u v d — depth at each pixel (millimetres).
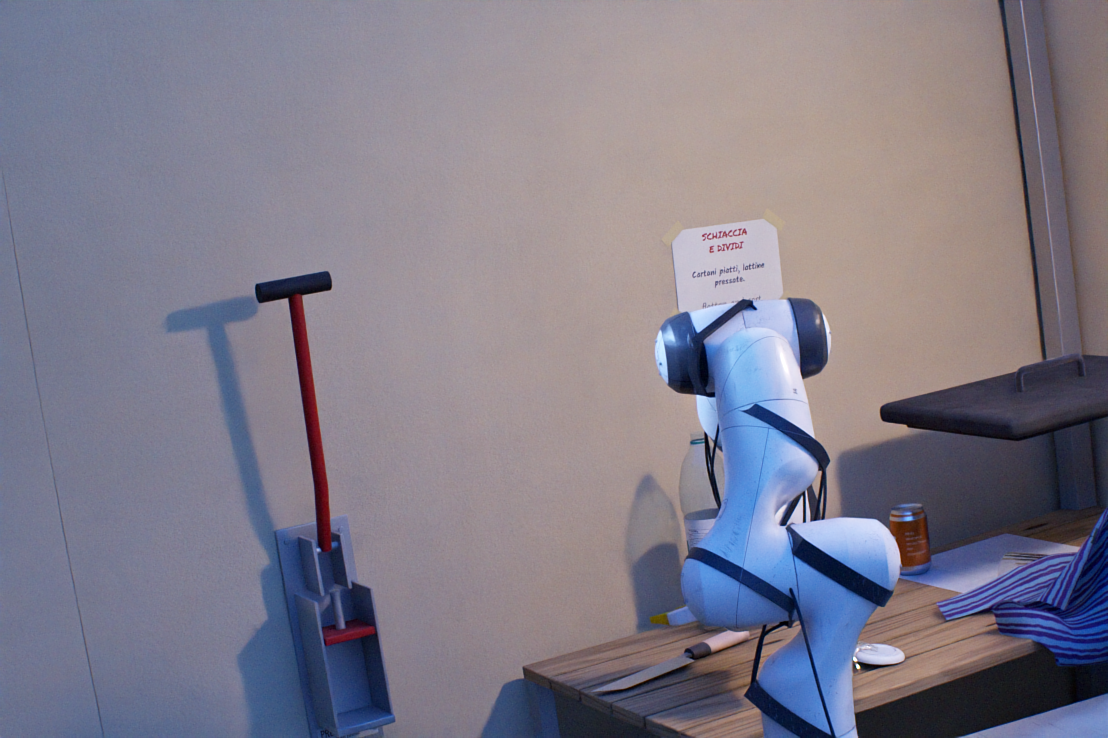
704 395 2423
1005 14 3554
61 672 2853
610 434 3253
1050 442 3692
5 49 2763
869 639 3022
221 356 2942
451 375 3117
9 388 2796
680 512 3323
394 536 3088
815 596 2246
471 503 3145
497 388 3155
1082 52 3482
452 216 3102
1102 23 3420
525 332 3172
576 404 3221
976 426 3089
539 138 3164
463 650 3153
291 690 3022
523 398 3177
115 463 2876
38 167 2797
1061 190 3574
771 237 3373
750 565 2245
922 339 3536
